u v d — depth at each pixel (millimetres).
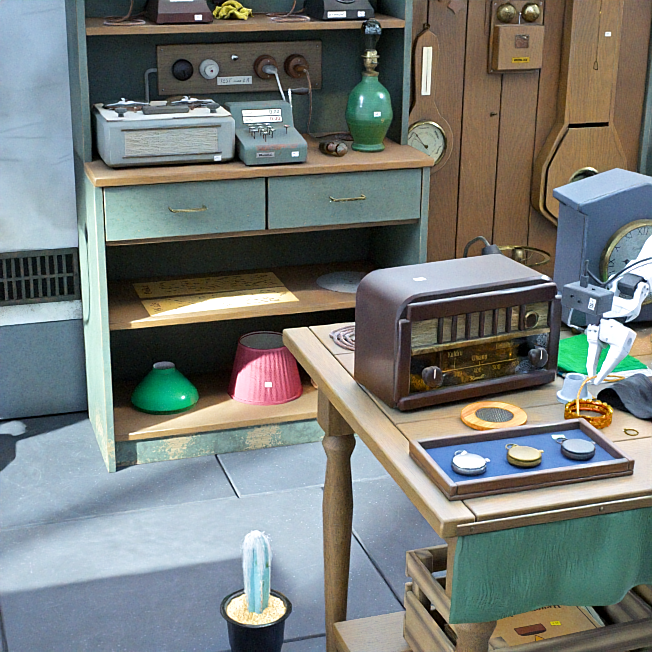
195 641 2654
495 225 3921
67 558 2967
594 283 2235
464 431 1868
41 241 3556
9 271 3554
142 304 3428
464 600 1656
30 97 3414
